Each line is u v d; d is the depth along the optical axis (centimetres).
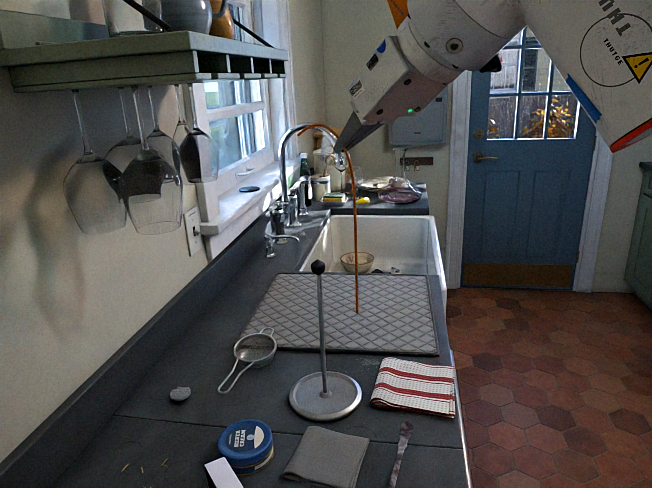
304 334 103.4
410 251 205.5
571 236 300.5
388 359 91.4
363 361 93.5
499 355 246.4
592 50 24.3
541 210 298.5
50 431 66.1
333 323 107.5
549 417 199.6
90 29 73.8
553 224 300.2
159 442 74.3
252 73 76.7
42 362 67.4
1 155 59.7
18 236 62.8
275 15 186.9
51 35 65.5
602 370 228.5
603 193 285.1
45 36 64.3
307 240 166.0
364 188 231.9
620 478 166.4
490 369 235.2
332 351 96.9
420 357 93.8
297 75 221.7
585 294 307.3
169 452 72.1
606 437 186.1
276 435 74.8
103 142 80.7
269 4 185.7
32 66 59.2
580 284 308.9
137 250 91.9
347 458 68.7
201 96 115.5
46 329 68.2
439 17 30.8
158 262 99.9
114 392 81.4
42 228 67.2
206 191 117.8
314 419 77.4
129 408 82.6
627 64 23.1
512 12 29.0
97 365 80.0
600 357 239.0
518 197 298.0
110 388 80.2
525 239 306.7
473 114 284.8
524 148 286.5
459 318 286.3
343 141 45.5
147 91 94.2
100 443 74.4
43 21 63.8
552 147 283.3
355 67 286.9
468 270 321.4
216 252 126.4
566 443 185.0
